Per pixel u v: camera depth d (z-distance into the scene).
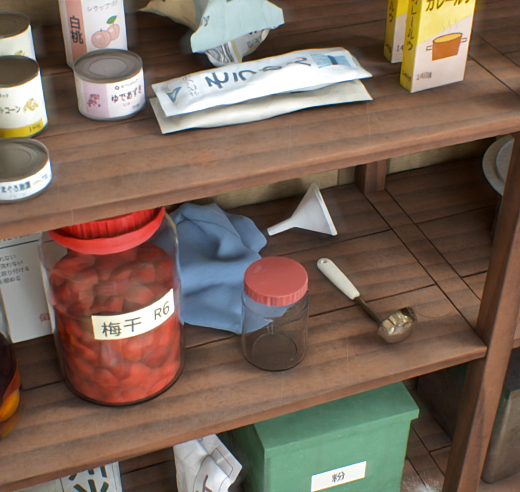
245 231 1.492
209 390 1.253
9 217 0.915
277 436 1.397
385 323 1.285
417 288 1.423
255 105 1.061
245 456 1.549
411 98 1.107
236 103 1.062
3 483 1.130
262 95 1.044
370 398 1.459
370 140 1.031
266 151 1.012
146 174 0.976
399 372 1.281
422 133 1.043
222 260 1.428
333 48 1.122
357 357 1.303
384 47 1.192
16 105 1.003
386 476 1.532
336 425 1.415
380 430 1.449
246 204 1.605
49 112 1.082
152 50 1.213
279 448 1.386
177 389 1.254
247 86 1.043
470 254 1.488
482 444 1.465
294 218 1.511
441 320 1.364
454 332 1.344
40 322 1.340
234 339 1.332
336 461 1.460
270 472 1.423
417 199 1.612
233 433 1.612
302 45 1.224
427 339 1.332
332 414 1.432
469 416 1.424
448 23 1.080
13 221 0.911
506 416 1.534
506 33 1.253
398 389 1.474
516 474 1.666
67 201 0.937
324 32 1.256
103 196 0.944
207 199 1.568
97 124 1.060
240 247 1.445
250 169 0.984
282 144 1.024
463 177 1.667
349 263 1.470
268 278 1.224
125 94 1.050
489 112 1.080
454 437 1.491
